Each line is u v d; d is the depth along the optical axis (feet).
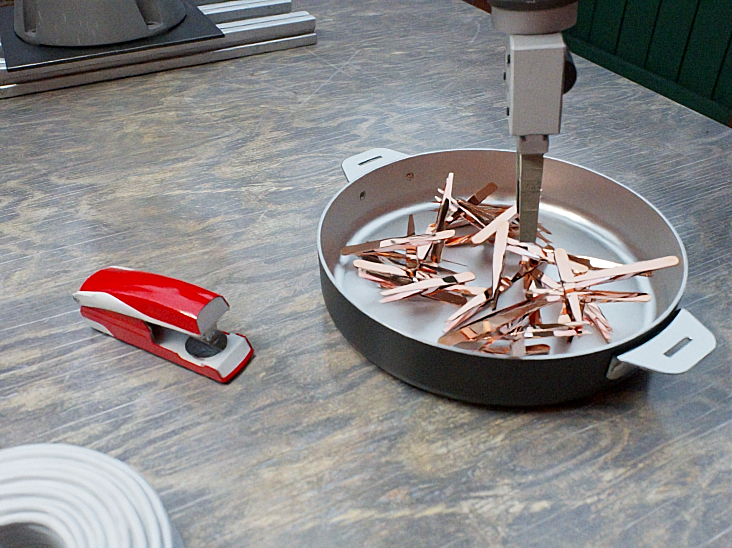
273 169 2.433
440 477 1.402
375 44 3.446
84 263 1.998
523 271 1.800
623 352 1.447
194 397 1.581
